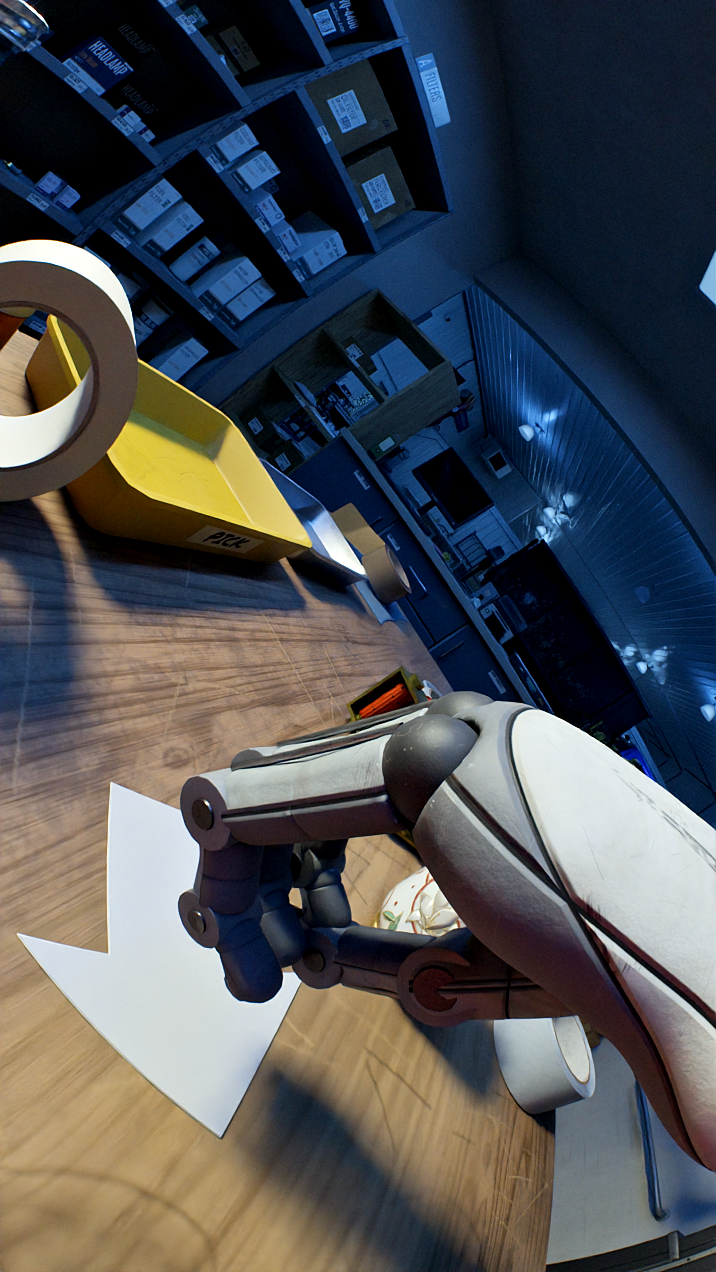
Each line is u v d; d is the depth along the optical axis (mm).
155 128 795
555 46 653
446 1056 230
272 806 83
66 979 105
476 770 65
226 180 939
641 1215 559
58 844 135
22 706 152
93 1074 89
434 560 2112
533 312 2413
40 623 181
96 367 155
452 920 216
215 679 285
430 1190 136
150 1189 68
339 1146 130
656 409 2263
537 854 55
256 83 696
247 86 705
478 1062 250
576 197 1516
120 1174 67
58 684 175
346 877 277
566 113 1017
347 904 130
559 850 55
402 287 2363
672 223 1173
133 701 211
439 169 1199
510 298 2443
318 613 532
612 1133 992
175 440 434
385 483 2156
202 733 245
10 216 826
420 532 2123
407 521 2137
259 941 99
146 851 166
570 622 7833
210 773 96
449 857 60
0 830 118
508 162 1607
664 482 2285
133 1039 108
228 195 1083
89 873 139
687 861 53
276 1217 84
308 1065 156
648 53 440
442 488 2549
